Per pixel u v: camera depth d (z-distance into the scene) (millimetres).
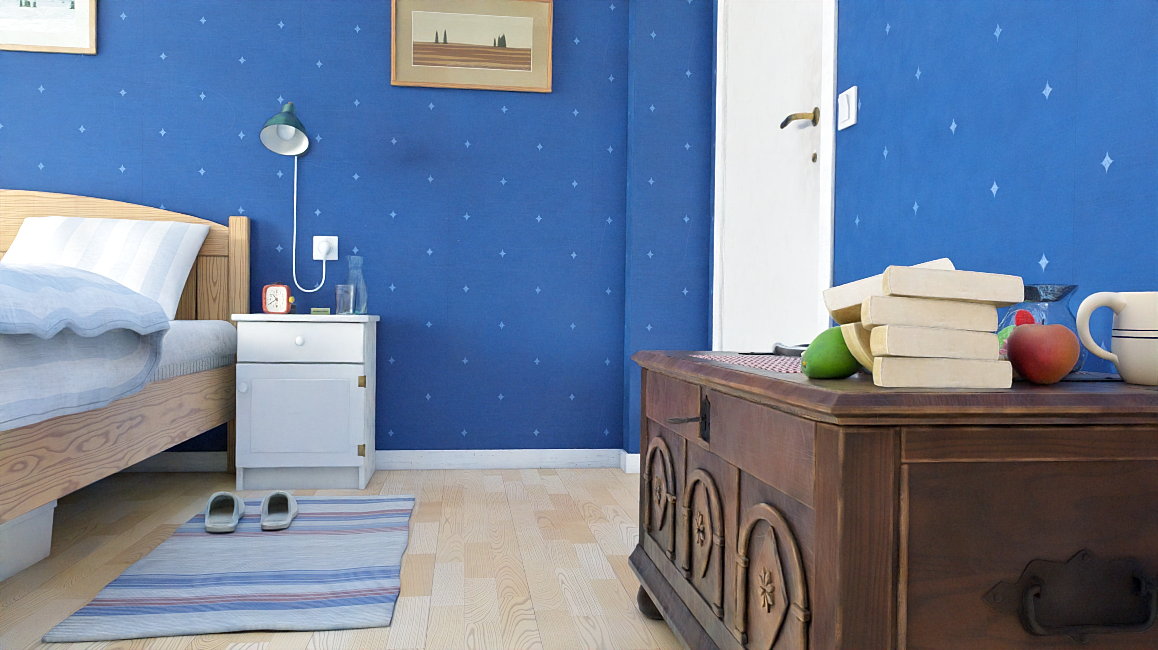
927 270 877
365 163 3199
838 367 968
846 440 811
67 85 3061
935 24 1700
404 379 3229
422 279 3232
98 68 3074
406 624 1623
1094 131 1267
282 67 3155
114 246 2866
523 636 1570
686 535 1347
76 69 3064
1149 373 932
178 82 3109
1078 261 1297
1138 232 1182
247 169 3145
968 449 827
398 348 3225
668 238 3229
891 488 817
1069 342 910
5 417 1366
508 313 3276
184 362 2515
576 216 3303
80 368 1628
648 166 3214
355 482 2870
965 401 813
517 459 3277
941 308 880
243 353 2779
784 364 1249
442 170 3235
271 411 2790
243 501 2604
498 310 3271
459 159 3243
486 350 3267
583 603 1754
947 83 1655
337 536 2229
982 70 1544
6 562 1853
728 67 3047
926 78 1731
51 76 3054
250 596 1752
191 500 2656
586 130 3303
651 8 3206
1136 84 1189
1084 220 1285
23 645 1497
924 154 1735
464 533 2301
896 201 1846
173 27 3104
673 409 1450
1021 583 837
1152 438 852
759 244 2706
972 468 831
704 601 1256
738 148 2925
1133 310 941
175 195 3114
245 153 3143
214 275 3088
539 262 3288
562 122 3291
